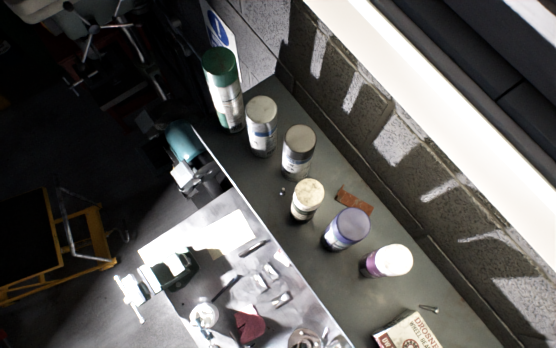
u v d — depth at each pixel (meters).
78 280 2.501
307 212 0.741
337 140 0.895
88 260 2.538
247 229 1.690
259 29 0.895
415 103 0.428
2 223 1.971
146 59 1.788
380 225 0.869
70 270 2.519
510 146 0.361
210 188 2.266
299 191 0.698
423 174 0.655
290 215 0.877
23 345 2.387
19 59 2.961
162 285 1.483
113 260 2.376
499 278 0.648
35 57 2.663
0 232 1.957
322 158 0.917
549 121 0.352
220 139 0.933
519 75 0.367
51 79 2.939
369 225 0.669
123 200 2.656
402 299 0.823
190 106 2.866
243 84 1.328
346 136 0.847
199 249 1.666
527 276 0.575
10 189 2.683
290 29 0.756
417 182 0.689
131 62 1.787
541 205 0.358
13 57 2.907
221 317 1.584
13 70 2.964
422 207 0.732
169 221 2.612
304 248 0.855
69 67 1.964
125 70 1.768
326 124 0.893
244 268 1.642
